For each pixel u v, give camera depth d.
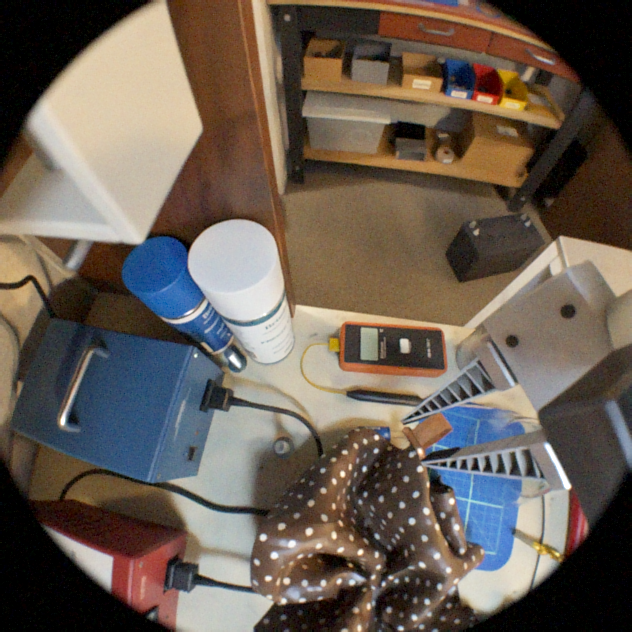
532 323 0.133
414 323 0.404
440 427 0.219
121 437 0.240
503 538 0.292
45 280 0.342
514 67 1.268
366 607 0.219
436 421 0.223
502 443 0.178
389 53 1.230
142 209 0.065
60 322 0.284
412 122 1.656
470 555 0.245
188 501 0.313
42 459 0.324
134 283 0.237
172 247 0.252
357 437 0.317
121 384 0.259
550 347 0.128
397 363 0.354
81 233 0.066
